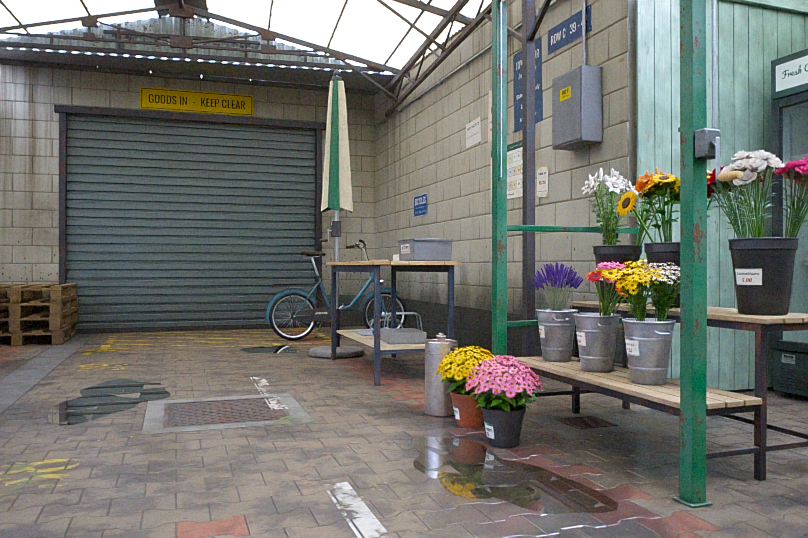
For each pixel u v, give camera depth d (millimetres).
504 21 3415
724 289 3965
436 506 2119
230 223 8140
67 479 2375
